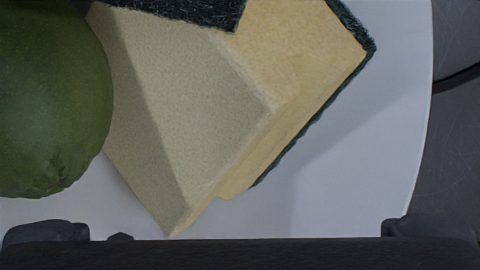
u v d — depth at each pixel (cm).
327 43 31.1
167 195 36.3
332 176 40.6
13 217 37.3
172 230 37.2
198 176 34.2
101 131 33.3
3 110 31.2
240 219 40.8
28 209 37.9
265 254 6.5
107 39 34.8
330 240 6.7
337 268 6.2
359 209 39.4
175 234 40.3
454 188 57.0
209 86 31.4
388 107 40.4
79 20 33.2
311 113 33.9
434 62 56.1
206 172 33.7
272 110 29.7
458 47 57.5
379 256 6.4
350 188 40.0
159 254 6.6
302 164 41.3
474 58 58.4
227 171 33.3
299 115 33.3
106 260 6.5
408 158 39.4
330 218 39.7
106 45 35.0
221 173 33.2
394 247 6.5
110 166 40.4
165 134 34.6
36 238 16.9
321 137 41.4
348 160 40.6
